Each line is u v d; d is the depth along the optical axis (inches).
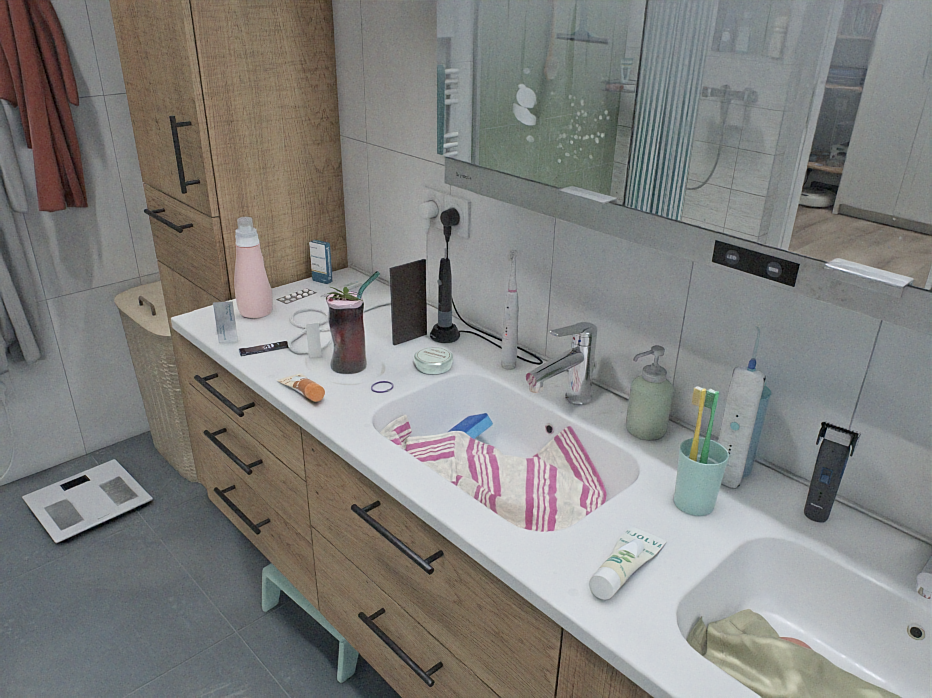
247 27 63.66
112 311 101.31
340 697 71.99
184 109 64.88
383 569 52.29
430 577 47.70
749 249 39.41
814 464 46.83
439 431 58.80
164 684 72.89
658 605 38.30
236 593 83.43
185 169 68.56
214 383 65.53
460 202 63.07
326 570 59.86
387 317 68.20
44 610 80.76
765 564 43.44
